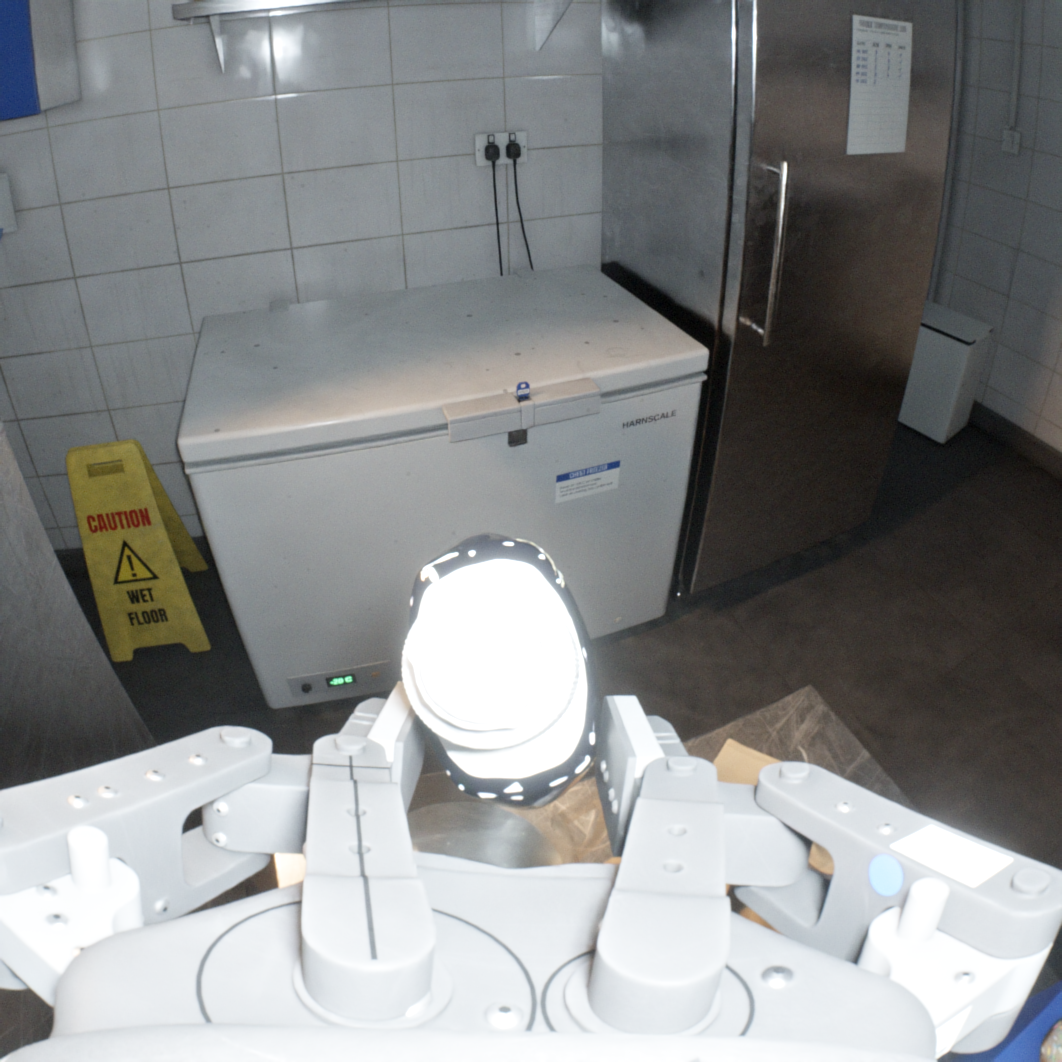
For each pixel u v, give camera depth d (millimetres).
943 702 1216
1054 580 1463
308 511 1236
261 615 1290
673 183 1510
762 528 1594
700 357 1368
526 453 1326
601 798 112
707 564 1575
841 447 1588
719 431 1434
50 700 236
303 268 1777
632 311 1580
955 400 2183
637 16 1540
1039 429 2010
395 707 117
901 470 2156
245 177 1661
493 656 94
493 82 1756
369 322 1590
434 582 140
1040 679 1164
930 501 1962
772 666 1469
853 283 1409
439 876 60
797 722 522
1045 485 1884
